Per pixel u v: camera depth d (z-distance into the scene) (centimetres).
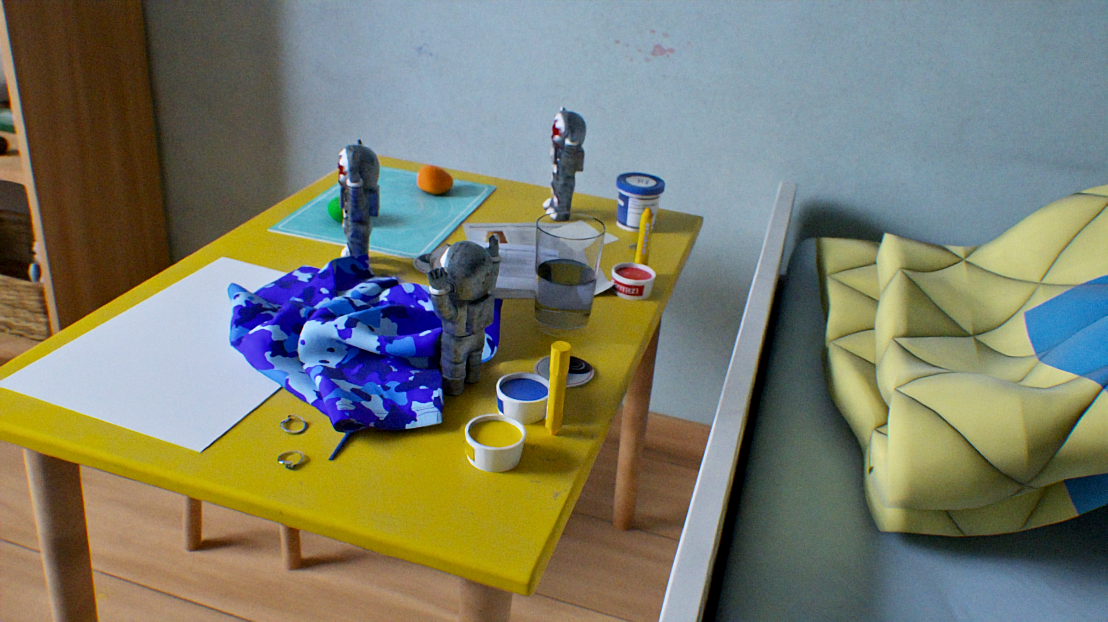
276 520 69.0
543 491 72.4
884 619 68.9
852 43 131.3
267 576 132.5
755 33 134.7
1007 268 103.9
